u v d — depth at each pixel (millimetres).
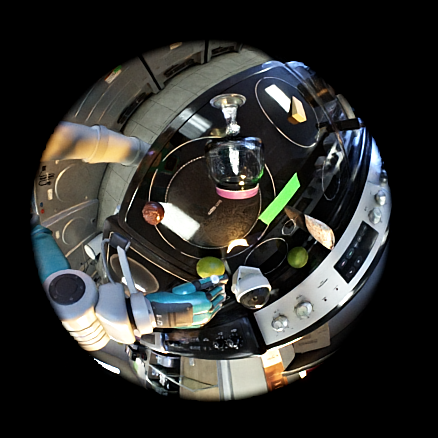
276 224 245
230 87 109
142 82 280
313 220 199
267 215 233
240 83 101
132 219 219
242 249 268
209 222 232
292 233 261
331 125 108
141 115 660
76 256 728
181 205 214
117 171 901
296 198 218
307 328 118
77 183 493
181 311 71
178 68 323
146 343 445
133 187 188
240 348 183
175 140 161
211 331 303
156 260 270
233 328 261
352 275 94
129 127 699
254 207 224
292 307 204
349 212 180
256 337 200
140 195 199
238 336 225
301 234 267
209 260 232
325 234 162
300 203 224
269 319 231
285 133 154
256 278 229
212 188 204
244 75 85
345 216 194
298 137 154
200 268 224
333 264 169
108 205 1053
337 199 223
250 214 230
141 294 69
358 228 121
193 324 74
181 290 89
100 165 717
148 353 1055
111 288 52
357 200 148
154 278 307
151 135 797
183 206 215
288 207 227
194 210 220
